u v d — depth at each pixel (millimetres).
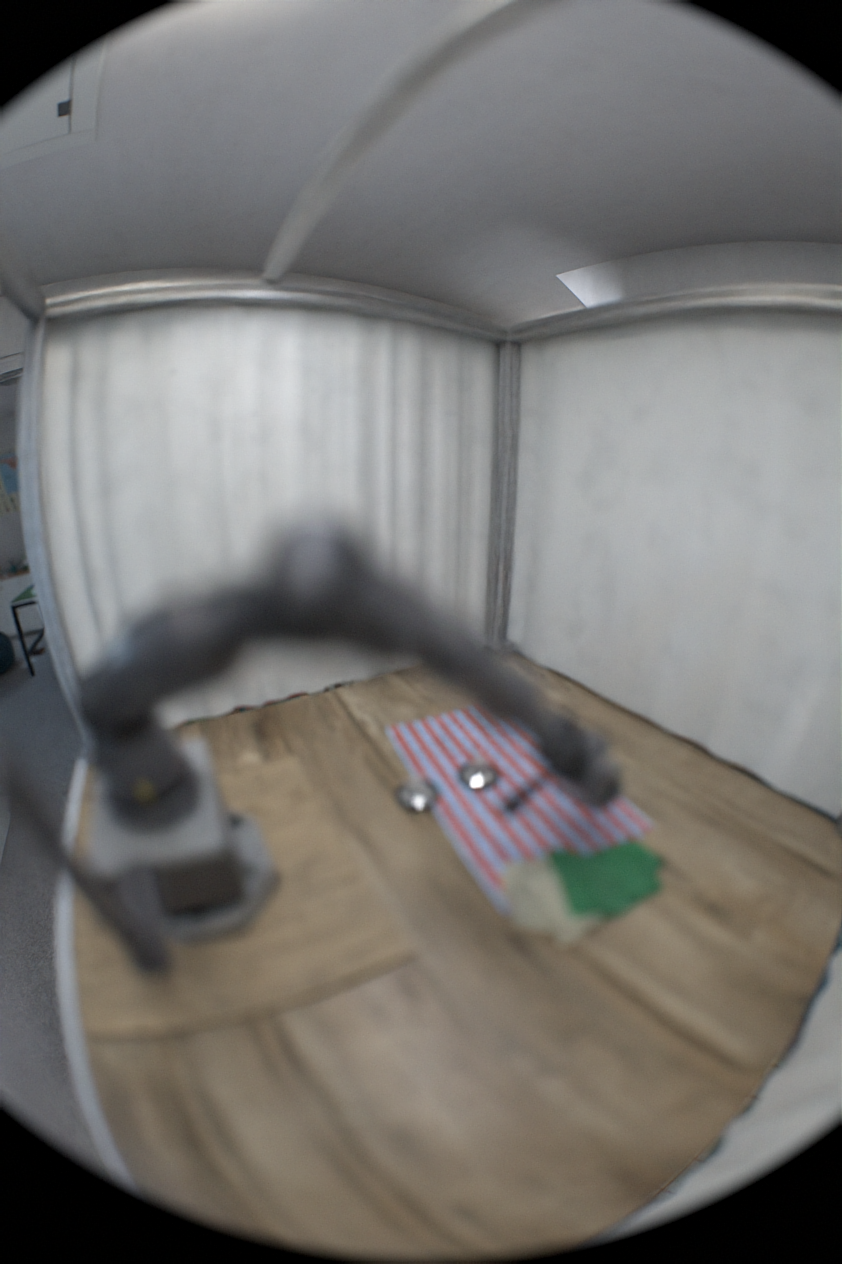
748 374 513
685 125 294
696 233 765
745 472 580
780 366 451
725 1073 131
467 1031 276
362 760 750
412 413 912
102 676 279
